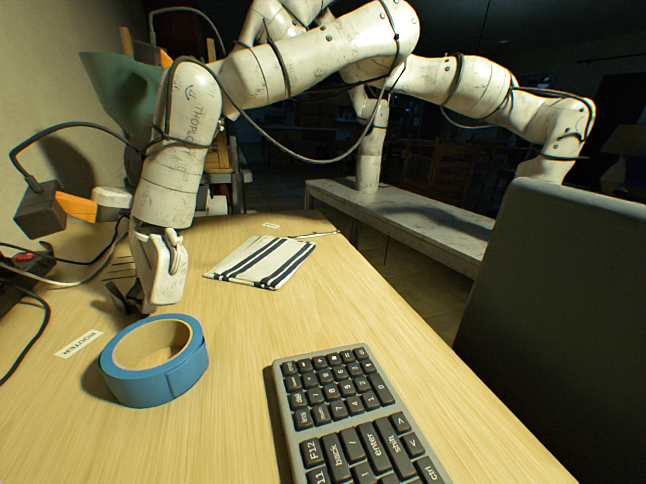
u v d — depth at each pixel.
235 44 0.479
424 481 0.239
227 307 0.459
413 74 0.489
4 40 0.639
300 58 0.368
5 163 0.605
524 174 0.605
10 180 0.614
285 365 0.331
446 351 0.398
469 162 2.302
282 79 0.369
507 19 4.165
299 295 0.500
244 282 0.516
